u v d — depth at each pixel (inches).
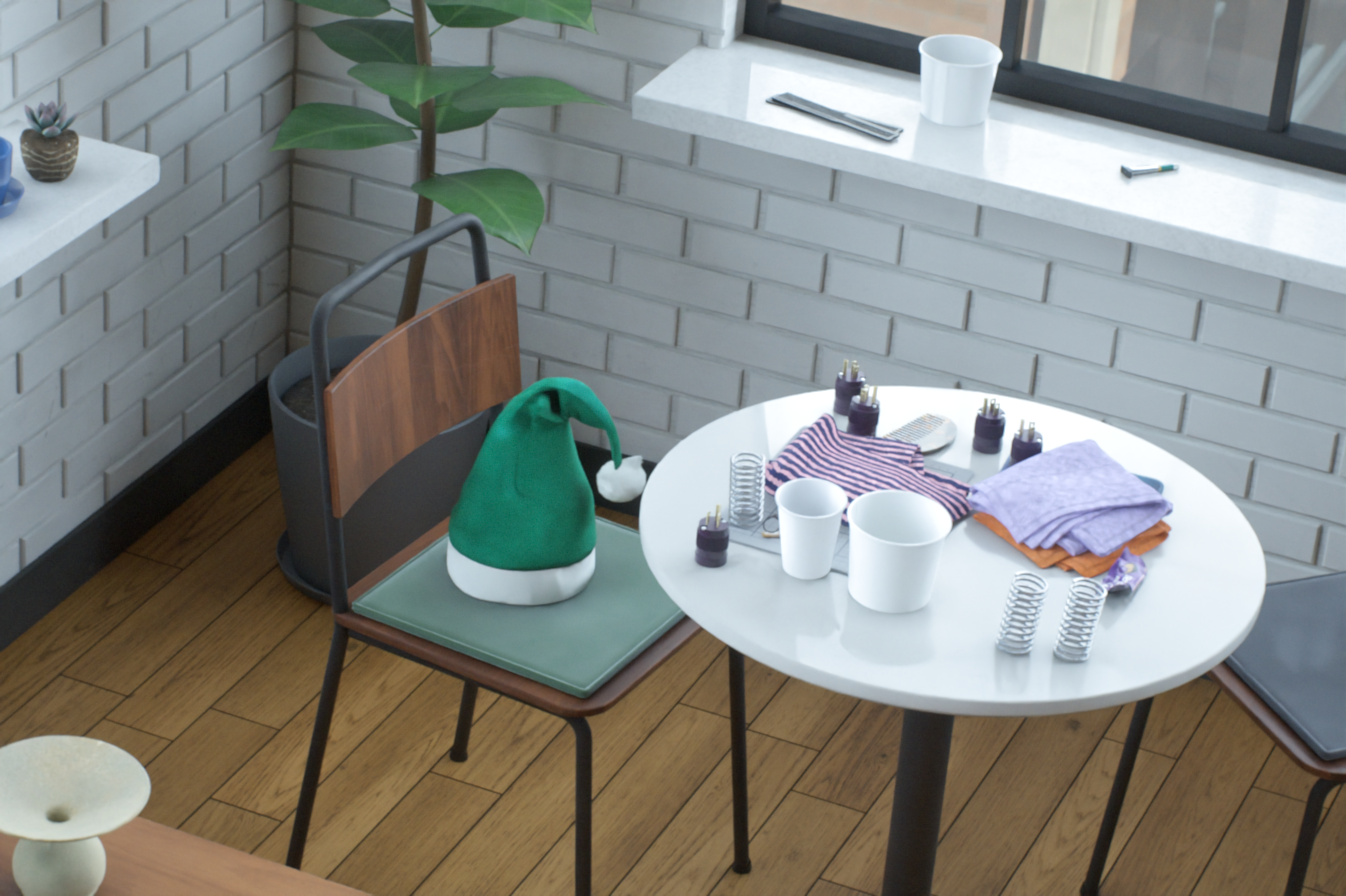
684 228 210.91
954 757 199.25
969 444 169.93
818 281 208.47
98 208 182.06
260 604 208.35
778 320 210.78
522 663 170.29
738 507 160.65
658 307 213.80
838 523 156.61
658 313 213.98
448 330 178.00
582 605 175.28
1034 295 202.99
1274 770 200.37
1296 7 192.95
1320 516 201.29
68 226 179.72
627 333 215.58
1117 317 201.39
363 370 171.75
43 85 191.65
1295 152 196.12
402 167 217.26
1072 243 200.57
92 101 196.29
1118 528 161.36
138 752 194.03
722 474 165.66
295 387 209.74
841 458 165.04
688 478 165.10
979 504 163.63
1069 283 201.75
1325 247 186.80
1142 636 155.55
